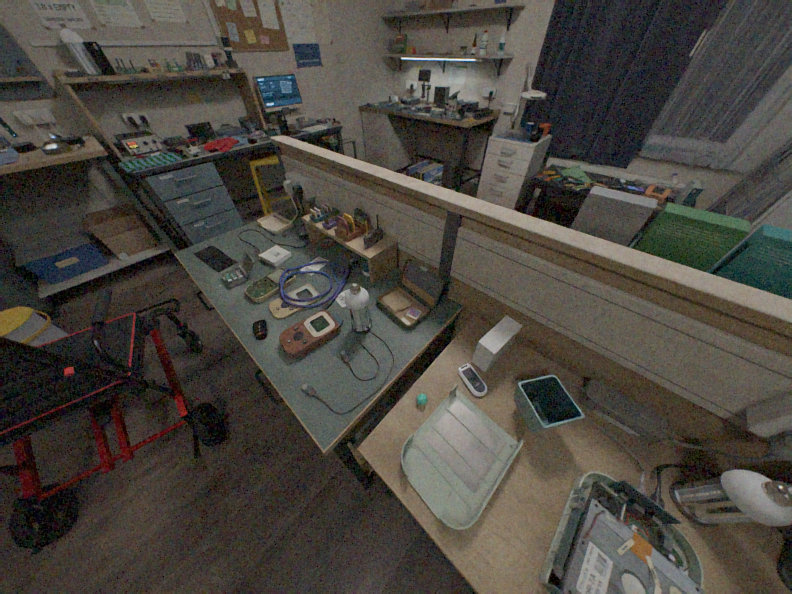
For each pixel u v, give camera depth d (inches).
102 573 34.95
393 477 18.39
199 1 72.79
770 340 14.39
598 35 75.18
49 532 35.60
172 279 78.64
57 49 60.58
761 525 16.45
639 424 19.33
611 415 20.32
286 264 35.81
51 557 36.13
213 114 86.15
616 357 20.62
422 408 21.83
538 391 21.52
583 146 91.76
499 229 22.11
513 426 20.73
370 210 32.65
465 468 18.61
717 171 76.27
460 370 23.78
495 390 22.89
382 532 37.40
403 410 21.73
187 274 80.29
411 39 114.65
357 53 111.87
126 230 72.75
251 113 90.62
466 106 105.22
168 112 78.32
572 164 94.29
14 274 62.01
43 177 67.36
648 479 18.17
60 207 71.68
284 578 34.33
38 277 69.33
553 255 20.11
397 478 18.34
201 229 76.60
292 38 92.36
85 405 34.03
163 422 48.72
